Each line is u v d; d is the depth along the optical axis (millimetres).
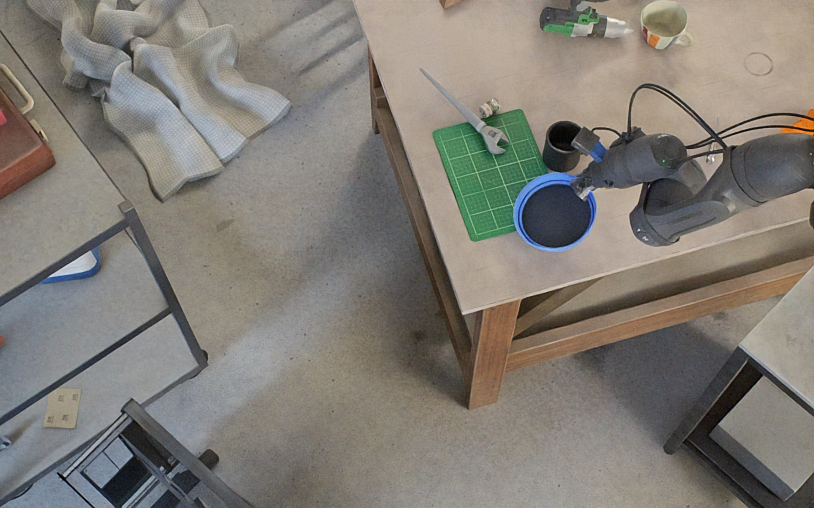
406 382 3111
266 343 3167
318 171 3412
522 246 2400
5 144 2189
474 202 2445
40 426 2906
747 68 2596
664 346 3150
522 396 3090
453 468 3003
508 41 2637
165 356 2988
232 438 3046
